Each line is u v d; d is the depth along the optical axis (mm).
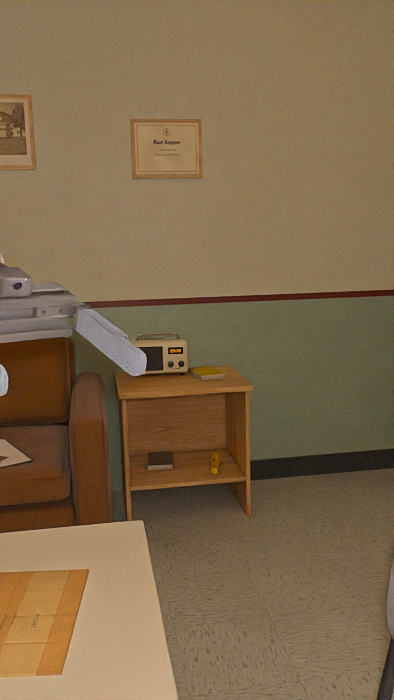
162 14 2761
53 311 681
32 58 2705
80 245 2868
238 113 2886
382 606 2100
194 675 1793
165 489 3105
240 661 1847
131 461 2980
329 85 2933
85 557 944
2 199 2780
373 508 2840
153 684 675
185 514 2823
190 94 2837
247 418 2709
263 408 3148
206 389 2641
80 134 2788
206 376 2781
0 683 681
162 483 2709
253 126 2907
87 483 2188
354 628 1988
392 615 945
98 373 2981
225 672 1803
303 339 3122
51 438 2507
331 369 3173
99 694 662
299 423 3193
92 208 2850
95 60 2748
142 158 2832
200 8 2783
